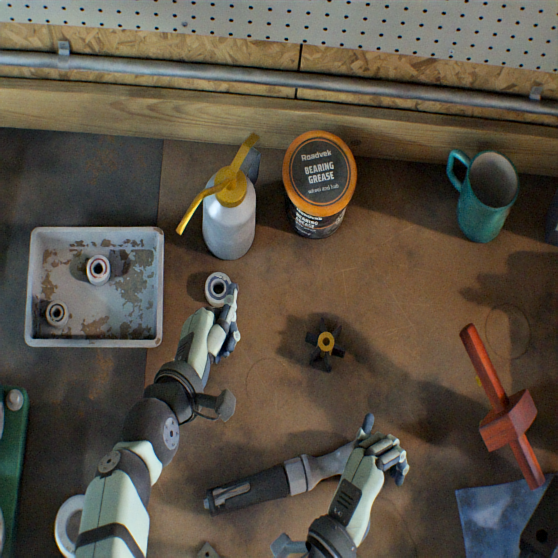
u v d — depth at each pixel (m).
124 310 1.516
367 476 1.249
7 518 1.366
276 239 1.575
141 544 1.134
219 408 1.218
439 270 1.577
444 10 1.338
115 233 1.525
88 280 1.528
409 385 1.511
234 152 1.621
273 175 1.612
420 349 1.532
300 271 1.560
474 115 1.570
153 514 1.421
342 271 1.565
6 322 1.499
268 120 1.568
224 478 1.445
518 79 1.494
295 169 1.523
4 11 1.372
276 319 1.532
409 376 1.516
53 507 1.413
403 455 1.278
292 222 1.570
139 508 1.151
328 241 1.580
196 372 1.291
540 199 1.633
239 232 1.501
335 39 1.398
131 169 1.598
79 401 1.467
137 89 1.542
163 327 1.515
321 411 1.489
